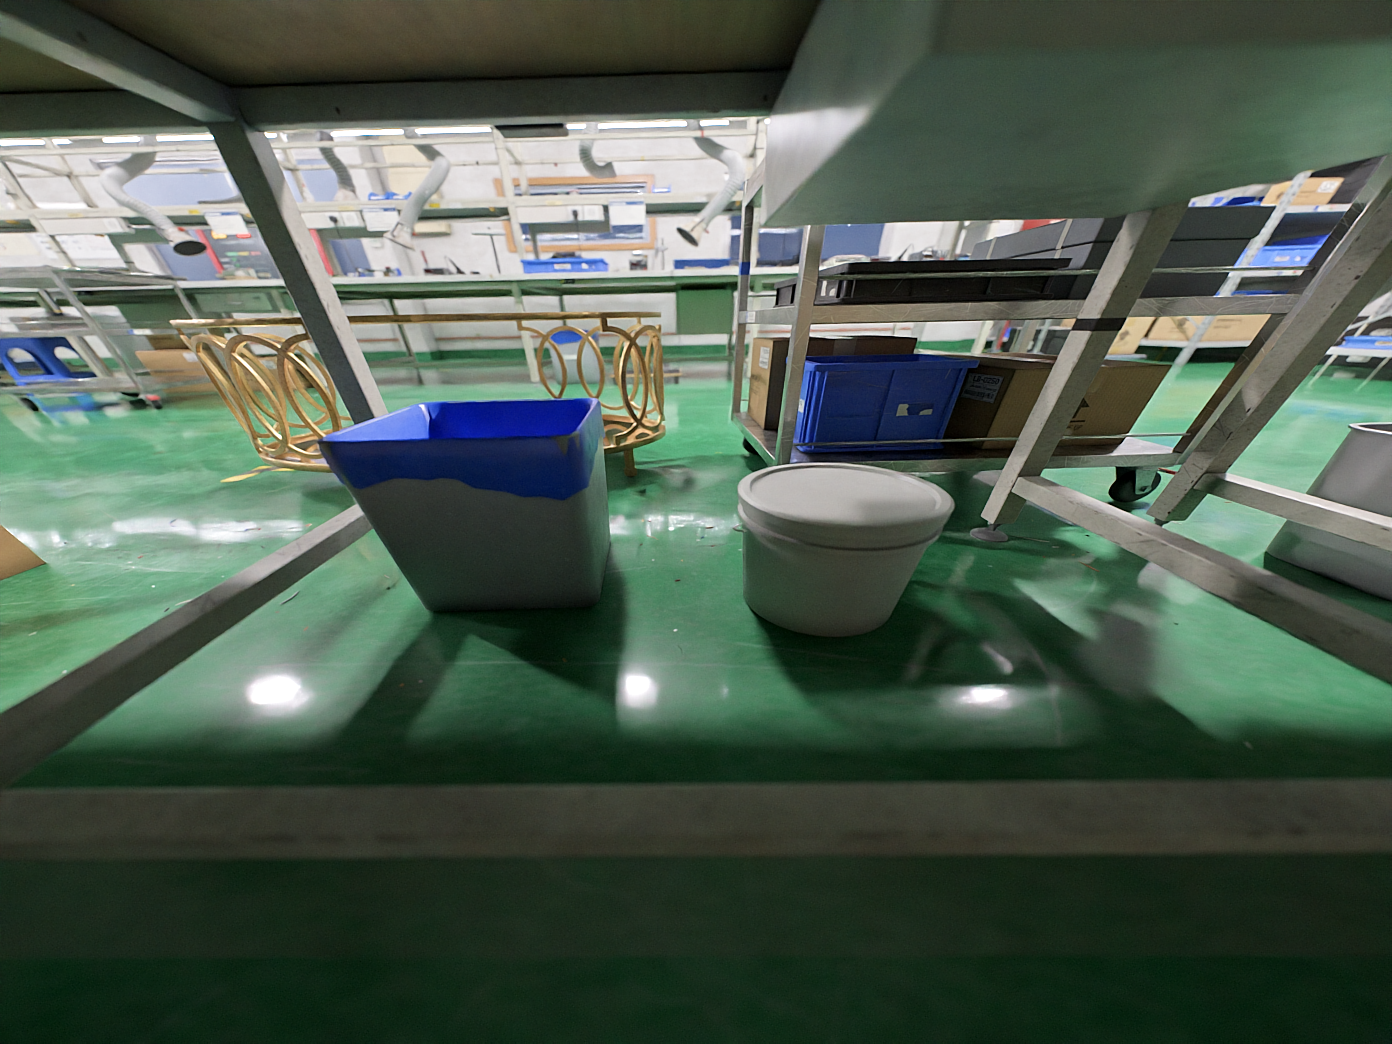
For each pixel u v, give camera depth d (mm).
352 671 556
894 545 486
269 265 4980
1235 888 329
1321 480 695
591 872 347
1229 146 317
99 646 610
